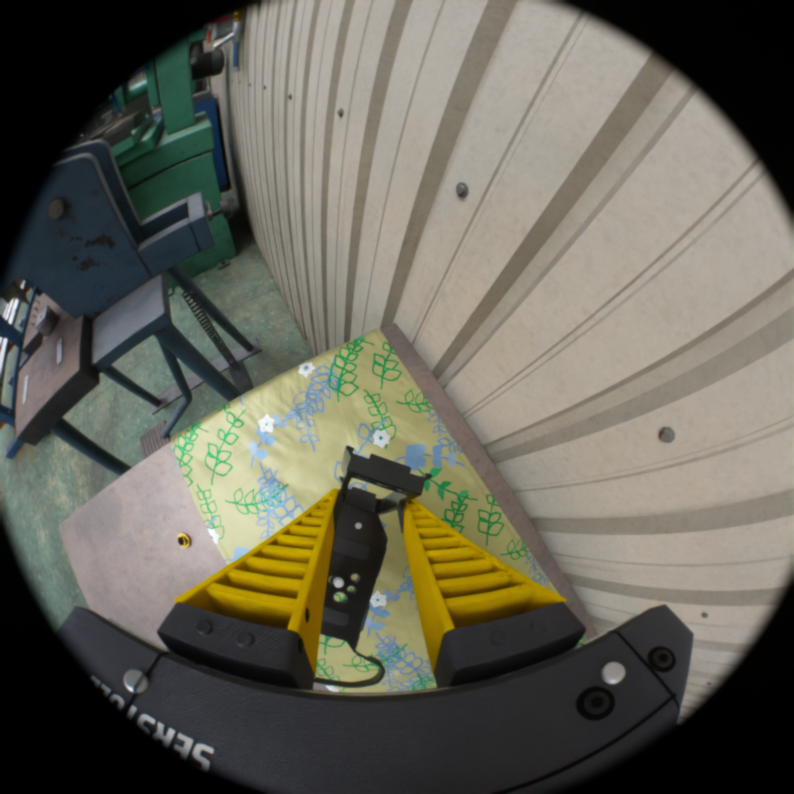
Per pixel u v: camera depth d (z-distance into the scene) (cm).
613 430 17.7
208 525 21.8
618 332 14.3
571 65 5.2
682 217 7.0
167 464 22.6
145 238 29.2
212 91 88.9
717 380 9.0
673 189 6.5
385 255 33.3
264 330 120.2
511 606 6.2
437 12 5.7
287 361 117.8
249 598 5.1
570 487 24.7
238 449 25.5
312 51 15.7
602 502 21.3
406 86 14.0
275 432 27.2
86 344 23.0
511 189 15.1
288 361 117.9
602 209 10.9
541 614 5.1
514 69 7.7
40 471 51.7
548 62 5.9
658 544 15.9
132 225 24.8
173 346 37.3
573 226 14.5
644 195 8.2
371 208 29.9
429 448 30.6
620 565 21.1
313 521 10.6
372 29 9.5
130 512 18.9
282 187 53.2
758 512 6.7
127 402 89.0
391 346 34.1
